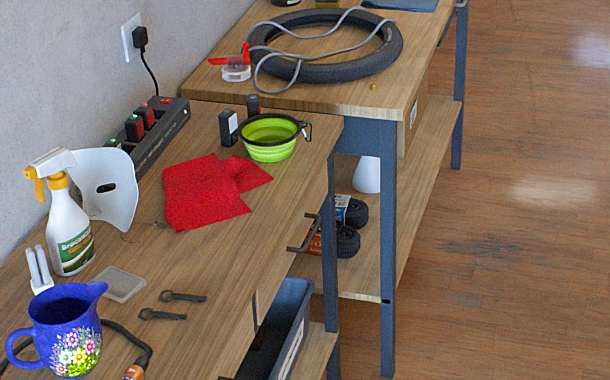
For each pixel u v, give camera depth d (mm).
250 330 1765
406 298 3020
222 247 1742
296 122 2002
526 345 2822
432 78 4263
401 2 2760
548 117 3934
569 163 3637
